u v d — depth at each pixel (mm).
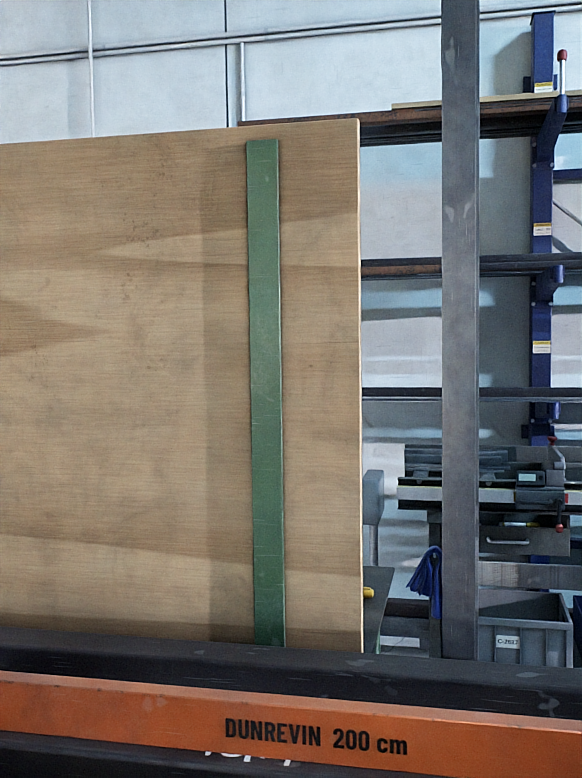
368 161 3451
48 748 736
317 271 952
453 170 910
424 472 2547
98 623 1046
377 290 3481
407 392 3126
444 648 947
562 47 3252
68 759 730
